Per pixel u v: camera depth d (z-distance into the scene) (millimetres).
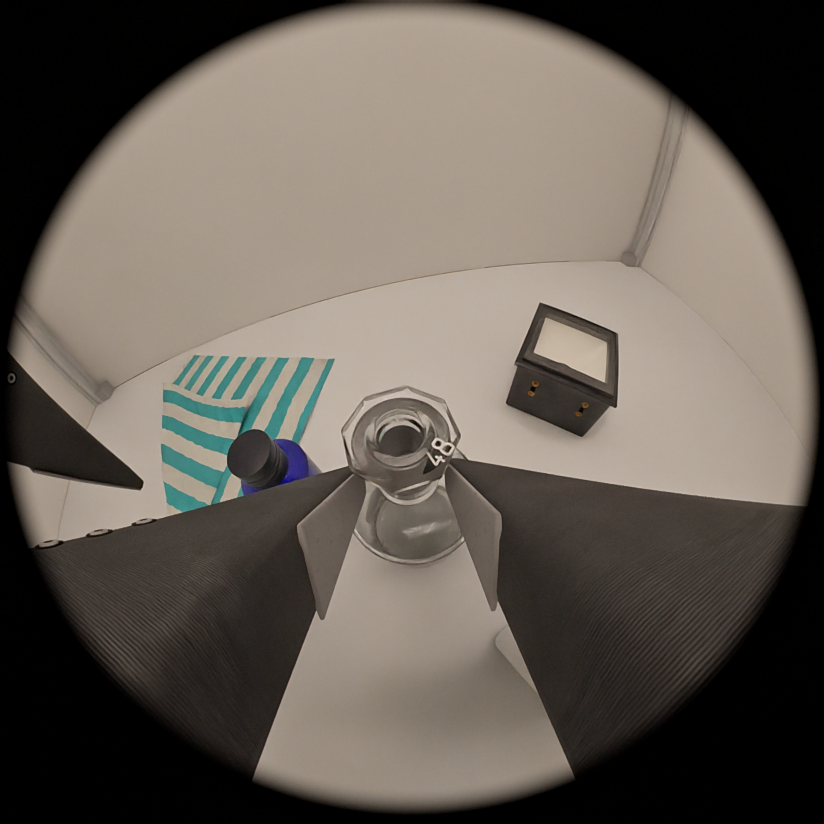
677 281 379
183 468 215
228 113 142
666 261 386
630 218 379
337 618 154
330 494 58
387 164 256
